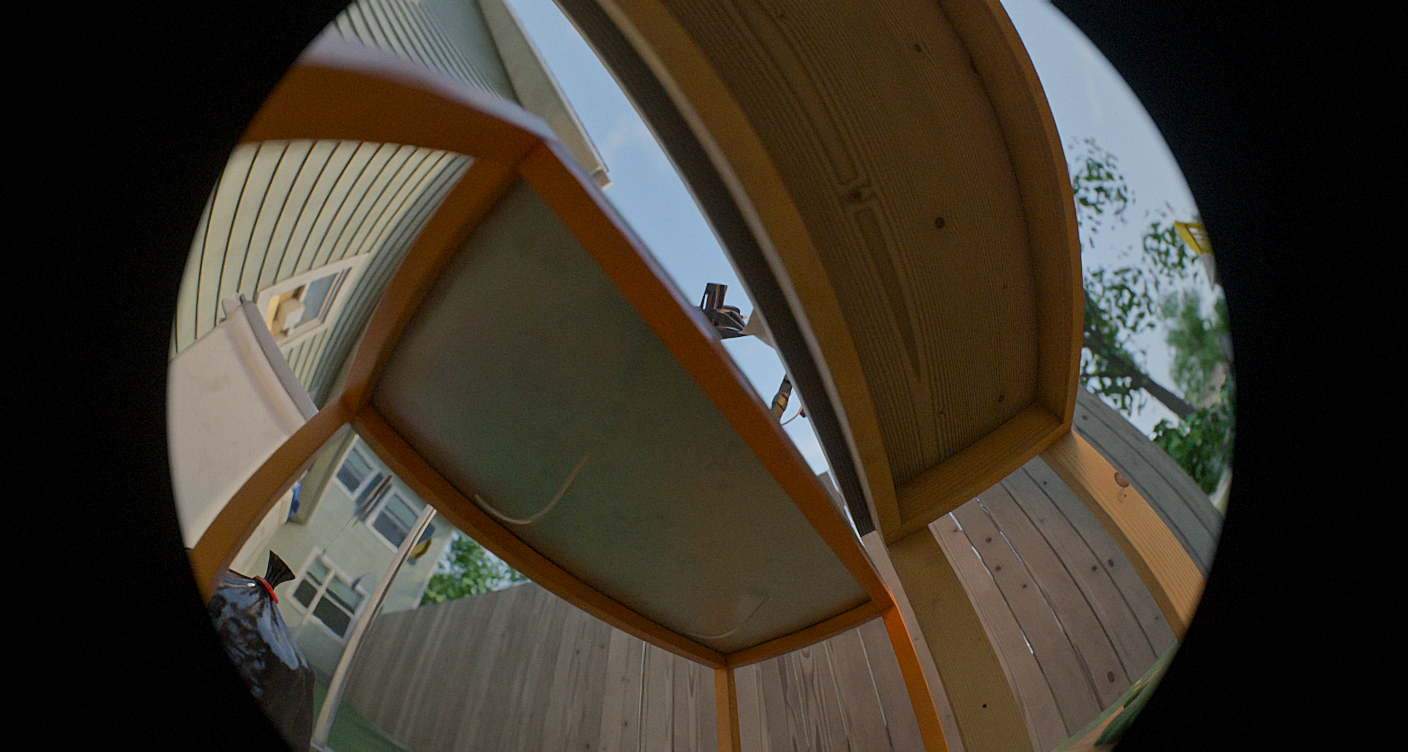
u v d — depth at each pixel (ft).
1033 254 1.182
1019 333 1.433
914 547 1.688
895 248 1.248
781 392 3.433
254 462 1.109
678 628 2.167
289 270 2.341
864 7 0.674
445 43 2.958
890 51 0.785
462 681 5.813
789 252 1.003
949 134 0.957
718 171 1.069
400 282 0.834
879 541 4.560
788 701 3.351
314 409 1.775
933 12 0.613
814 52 0.831
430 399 1.194
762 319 1.562
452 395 1.191
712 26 0.782
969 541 3.720
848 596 2.058
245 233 1.115
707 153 1.035
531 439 1.307
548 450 1.336
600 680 4.782
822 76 0.888
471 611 8.155
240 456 0.985
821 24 0.753
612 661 5.046
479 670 5.972
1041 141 0.711
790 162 1.086
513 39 5.442
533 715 4.498
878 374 1.552
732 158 0.854
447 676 6.123
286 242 1.931
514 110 0.563
